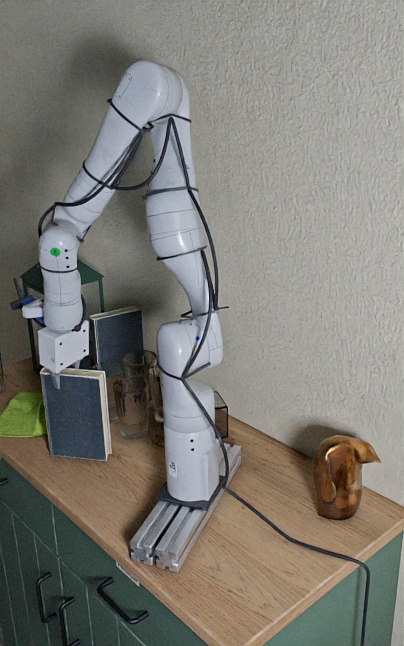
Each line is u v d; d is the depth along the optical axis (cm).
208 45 132.4
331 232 121.4
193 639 106.2
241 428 151.4
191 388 113.5
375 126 108.8
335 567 109.9
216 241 146.1
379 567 122.9
